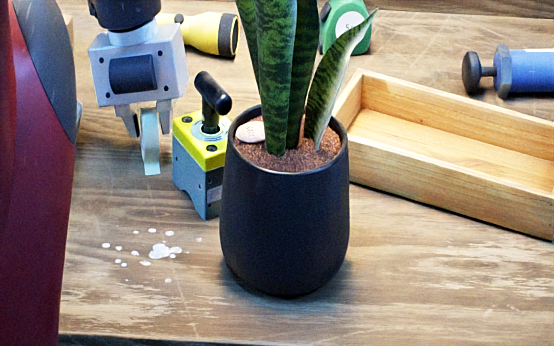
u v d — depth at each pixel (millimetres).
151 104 1867
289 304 1559
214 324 1527
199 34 1950
